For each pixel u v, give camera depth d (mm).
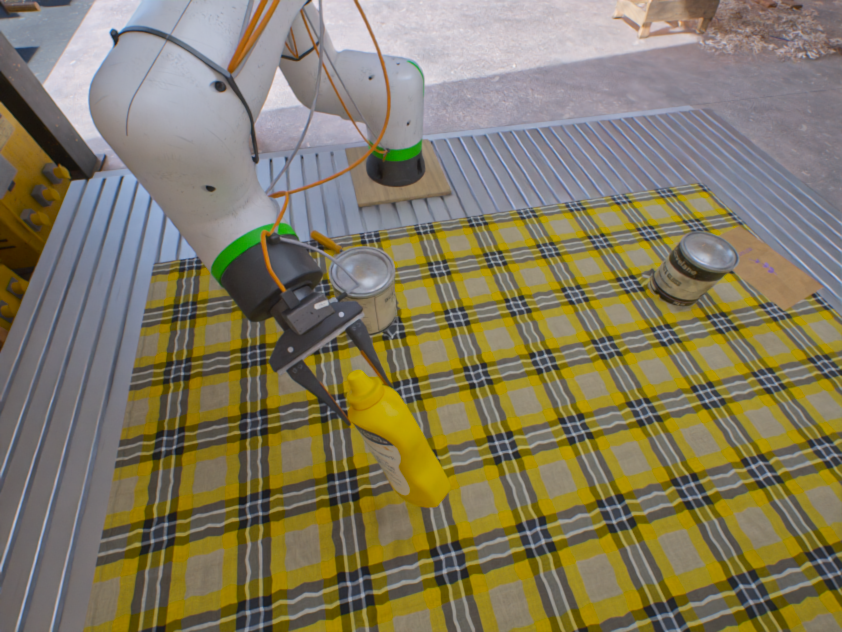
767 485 577
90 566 500
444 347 698
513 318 738
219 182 325
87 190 918
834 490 576
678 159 1052
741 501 563
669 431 620
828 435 623
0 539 514
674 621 482
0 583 493
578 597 494
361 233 858
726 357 701
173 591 487
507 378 666
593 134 1112
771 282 805
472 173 994
